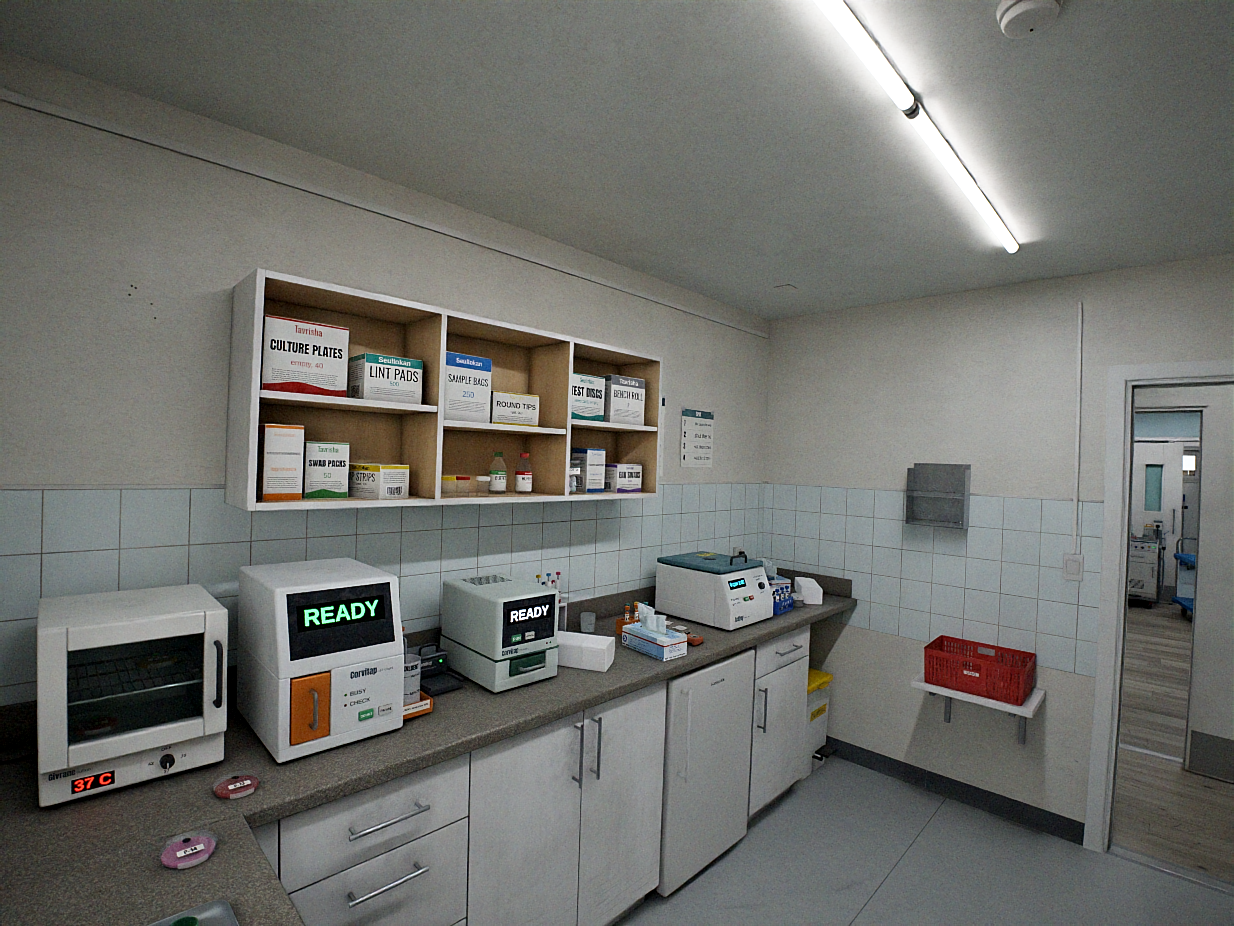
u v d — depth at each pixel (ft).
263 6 3.731
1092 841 7.905
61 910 2.725
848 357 10.728
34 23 3.824
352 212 6.001
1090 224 6.596
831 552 10.856
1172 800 9.114
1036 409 8.644
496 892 5.139
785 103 4.669
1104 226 6.623
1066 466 8.360
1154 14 3.450
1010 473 8.866
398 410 5.798
